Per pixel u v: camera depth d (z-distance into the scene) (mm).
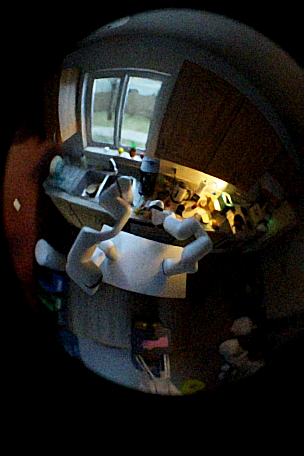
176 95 496
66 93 270
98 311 760
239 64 325
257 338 745
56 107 260
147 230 1214
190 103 537
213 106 541
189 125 655
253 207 1745
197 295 1442
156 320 909
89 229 272
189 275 1637
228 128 664
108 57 265
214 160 869
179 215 1179
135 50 298
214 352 677
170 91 671
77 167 908
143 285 702
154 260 866
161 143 753
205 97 499
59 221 1030
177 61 444
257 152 766
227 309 1348
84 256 235
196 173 1380
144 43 252
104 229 839
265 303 1381
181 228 465
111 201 329
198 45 288
